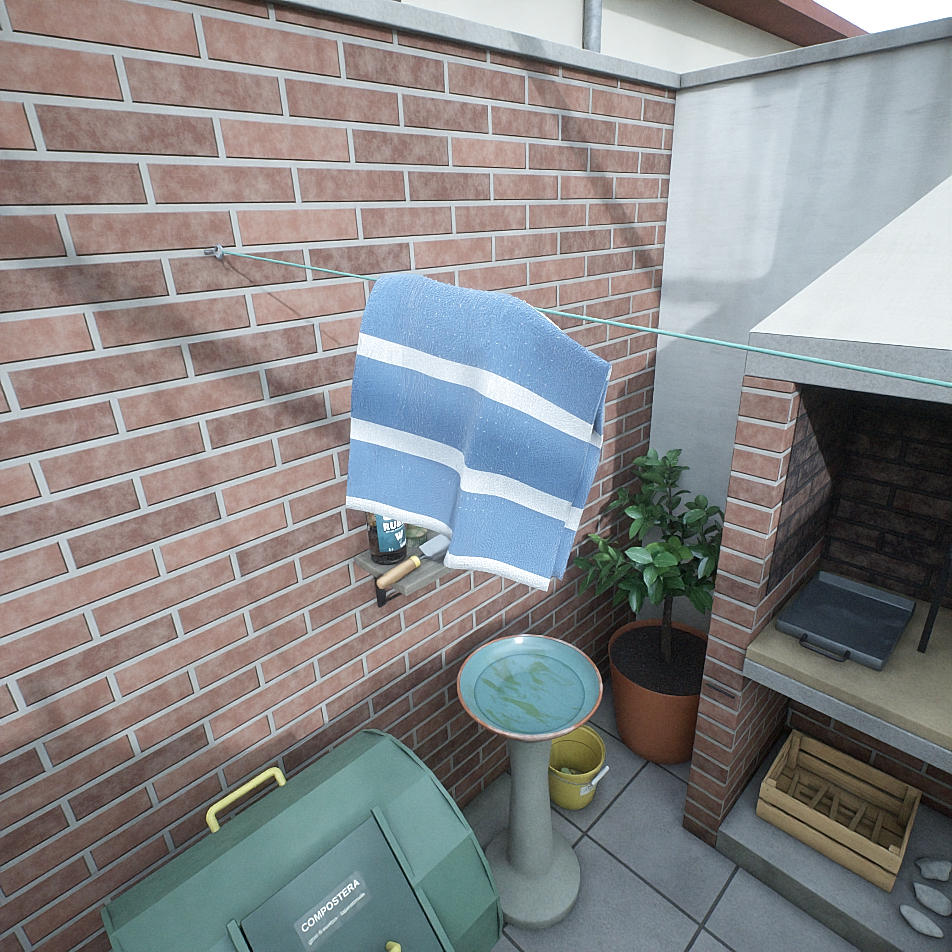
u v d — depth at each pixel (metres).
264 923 0.914
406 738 1.736
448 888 1.066
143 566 1.087
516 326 0.679
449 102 1.294
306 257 1.156
